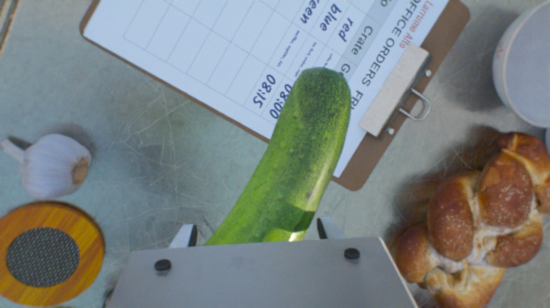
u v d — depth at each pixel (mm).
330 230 248
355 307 154
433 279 533
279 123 262
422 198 549
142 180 458
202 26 435
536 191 525
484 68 529
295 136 251
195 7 429
